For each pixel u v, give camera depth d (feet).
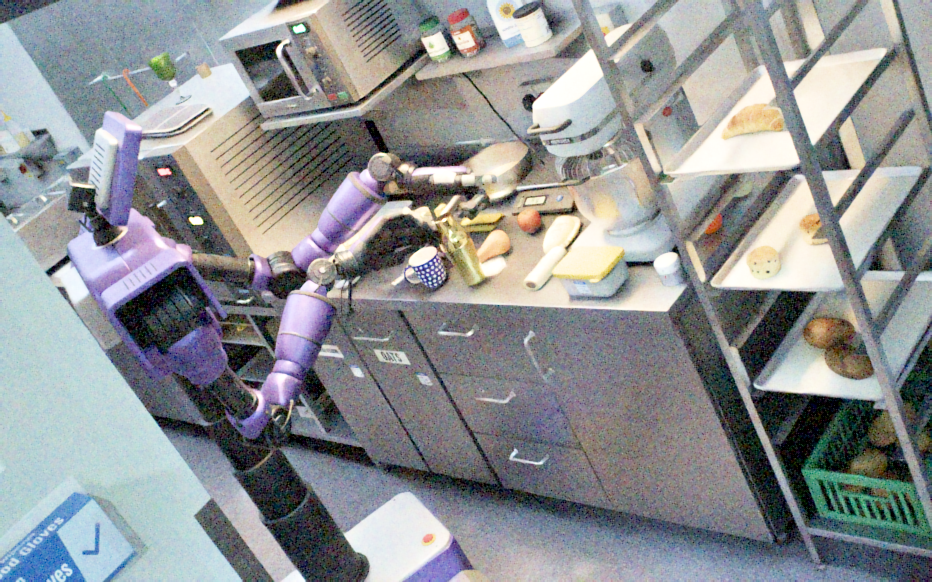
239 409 9.273
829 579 9.523
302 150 12.918
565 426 10.413
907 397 10.111
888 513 8.855
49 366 5.792
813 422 9.959
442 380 11.274
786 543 10.025
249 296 12.806
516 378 10.404
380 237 10.540
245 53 11.847
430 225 10.605
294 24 10.930
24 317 5.697
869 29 8.857
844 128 8.565
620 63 8.946
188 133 12.188
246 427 9.382
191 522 6.375
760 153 7.567
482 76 11.907
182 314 8.317
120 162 8.657
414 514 11.347
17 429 5.686
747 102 8.337
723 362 8.980
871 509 9.178
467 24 11.551
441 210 11.998
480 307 9.961
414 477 13.604
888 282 9.126
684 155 8.016
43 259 16.990
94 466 5.971
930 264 9.922
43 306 5.763
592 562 10.991
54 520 5.677
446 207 11.938
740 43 8.624
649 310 8.577
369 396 12.506
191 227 12.594
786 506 9.682
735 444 9.142
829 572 9.585
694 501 9.898
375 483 13.880
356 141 13.447
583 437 10.343
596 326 9.160
